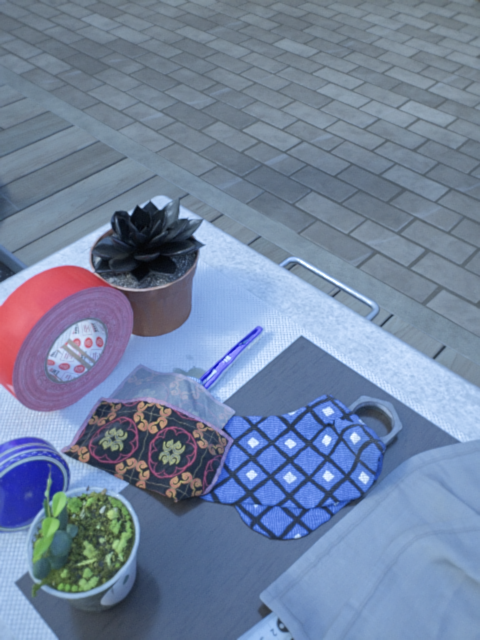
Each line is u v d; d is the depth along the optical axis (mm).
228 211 1730
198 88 2263
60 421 582
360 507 523
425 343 1390
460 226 1702
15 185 1801
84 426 575
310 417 565
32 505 485
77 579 405
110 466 538
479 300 1496
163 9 2812
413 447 567
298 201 1773
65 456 555
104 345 585
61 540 403
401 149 1983
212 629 454
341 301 1481
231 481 534
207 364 634
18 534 504
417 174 1882
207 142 1991
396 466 553
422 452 563
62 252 759
